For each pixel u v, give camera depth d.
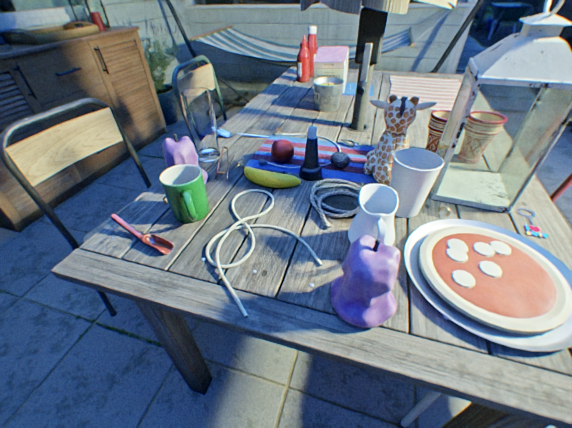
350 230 0.504
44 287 1.385
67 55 1.753
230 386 1.029
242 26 3.255
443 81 1.295
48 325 1.231
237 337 1.168
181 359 0.823
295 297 0.445
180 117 3.057
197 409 0.976
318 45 3.146
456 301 0.413
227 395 1.007
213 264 0.495
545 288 0.427
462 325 0.398
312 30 1.298
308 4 0.708
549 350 0.362
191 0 3.247
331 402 0.987
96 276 0.486
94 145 0.990
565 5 3.409
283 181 0.652
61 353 1.136
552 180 1.977
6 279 1.428
